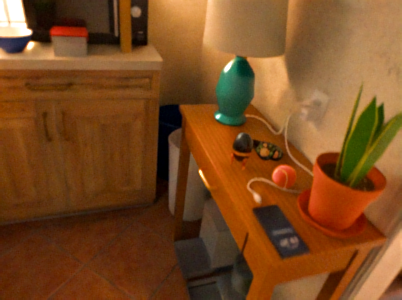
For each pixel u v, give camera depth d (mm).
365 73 796
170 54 1909
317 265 756
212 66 1808
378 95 764
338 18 868
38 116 1296
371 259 811
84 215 1731
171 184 1691
